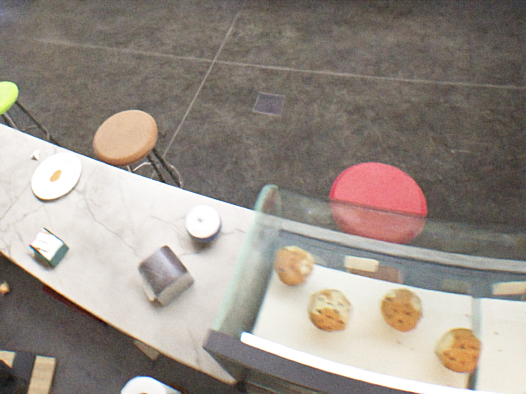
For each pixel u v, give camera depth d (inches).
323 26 124.19
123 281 32.97
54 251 35.74
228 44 130.93
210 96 110.69
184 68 126.01
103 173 45.99
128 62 138.21
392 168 46.29
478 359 13.29
